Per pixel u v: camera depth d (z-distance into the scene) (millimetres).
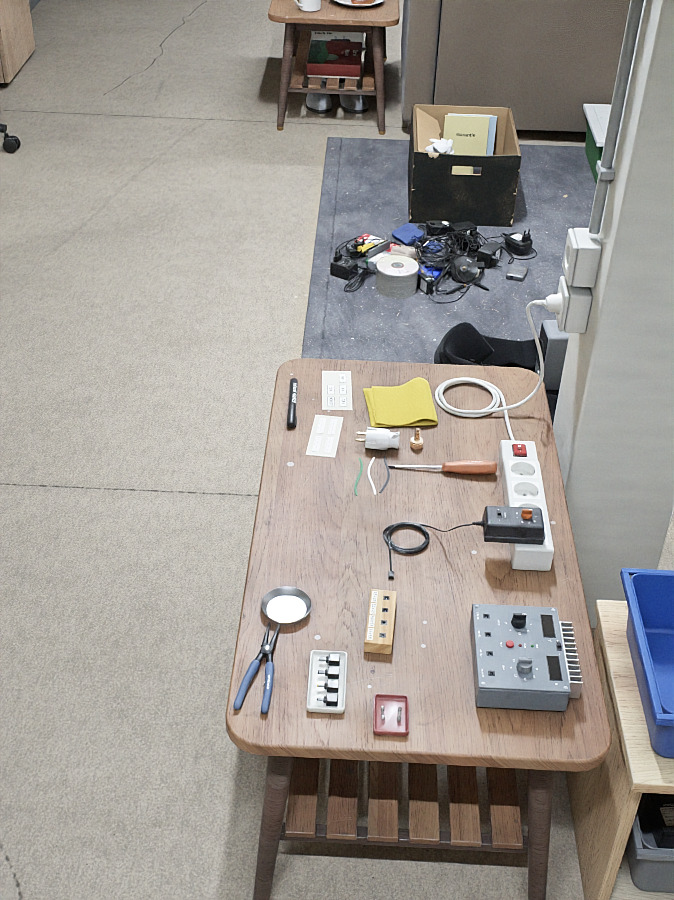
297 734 1425
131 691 2045
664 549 2385
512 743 1423
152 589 2253
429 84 4004
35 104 4299
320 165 3922
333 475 1842
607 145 1693
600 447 1925
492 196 3496
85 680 2063
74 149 3975
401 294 3184
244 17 5222
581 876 1770
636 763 1464
